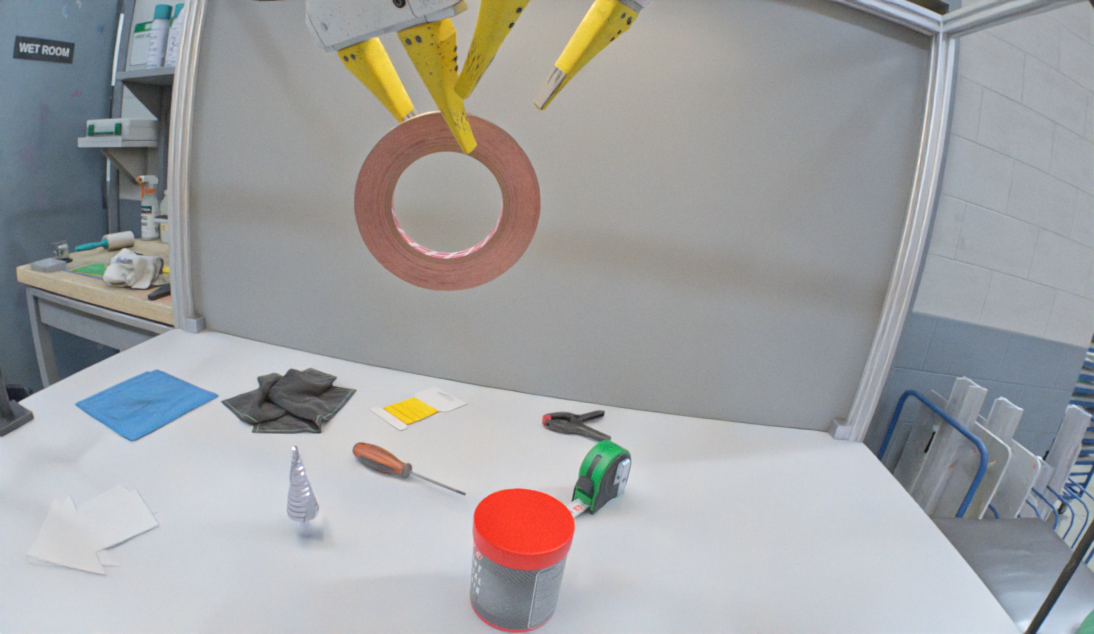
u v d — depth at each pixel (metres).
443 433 0.608
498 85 0.642
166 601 0.270
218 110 0.668
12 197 1.014
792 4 0.581
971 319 1.392
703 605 0.379
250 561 0.340
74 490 0.331
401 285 0.726
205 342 0.722
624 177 0.665
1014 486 1.082
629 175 0.664
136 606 0.253
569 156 0.662
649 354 0.729
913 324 1.414
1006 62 1.150
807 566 0.432
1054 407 1.451
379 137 0.669
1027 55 1.129
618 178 0.666
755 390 0.734
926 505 1.225
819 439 0.715
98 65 1.259
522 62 0.631
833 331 0.701
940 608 0.357
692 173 0.657
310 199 0.699
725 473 0.599
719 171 0.653
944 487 1.193
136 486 0.374
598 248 0.693
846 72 0.600
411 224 0.701
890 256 0.664
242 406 0.566
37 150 1.083
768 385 0.730
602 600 0.378
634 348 0.728
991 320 1.386
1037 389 1.437
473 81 0.243
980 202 1.288
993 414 1.197
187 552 0.324
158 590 0.276
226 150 0.686
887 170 0.631
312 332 0.757
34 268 0.879
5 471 0.303
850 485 0.587
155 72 1.093
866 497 0.559
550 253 0.699
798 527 0.496
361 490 0.469
